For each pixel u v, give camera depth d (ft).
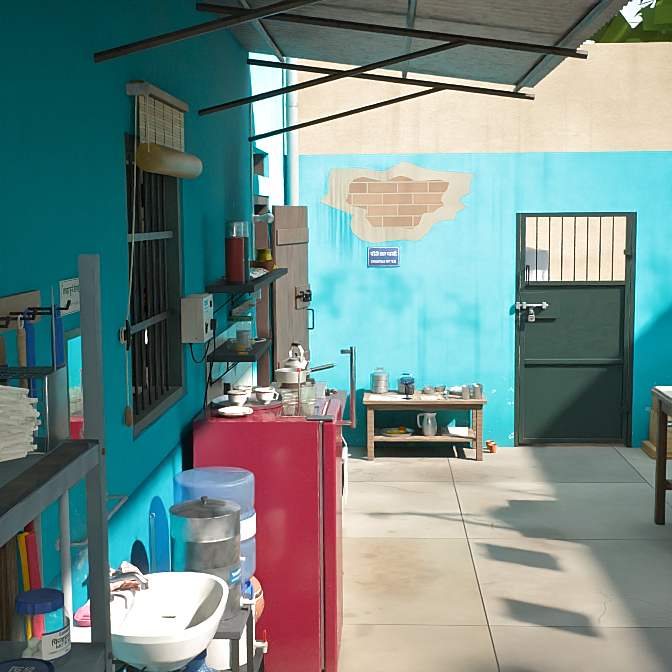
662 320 26.511
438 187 26.431
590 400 26.894
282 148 26.100
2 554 6.398
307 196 26.619
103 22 9.734
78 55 8.946
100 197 9.618
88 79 9.243
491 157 26.291
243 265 15.096
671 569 17.697
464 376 26.909
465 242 26.546
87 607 8.816
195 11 14.376
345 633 15.100
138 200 11.687
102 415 5.270
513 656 14.271
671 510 21.196
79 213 8.964
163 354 13.525
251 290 14.884
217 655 11.307
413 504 21.781
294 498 13.204
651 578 17.269
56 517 8.326
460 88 19.429
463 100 31.633
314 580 13.304
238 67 18.482
